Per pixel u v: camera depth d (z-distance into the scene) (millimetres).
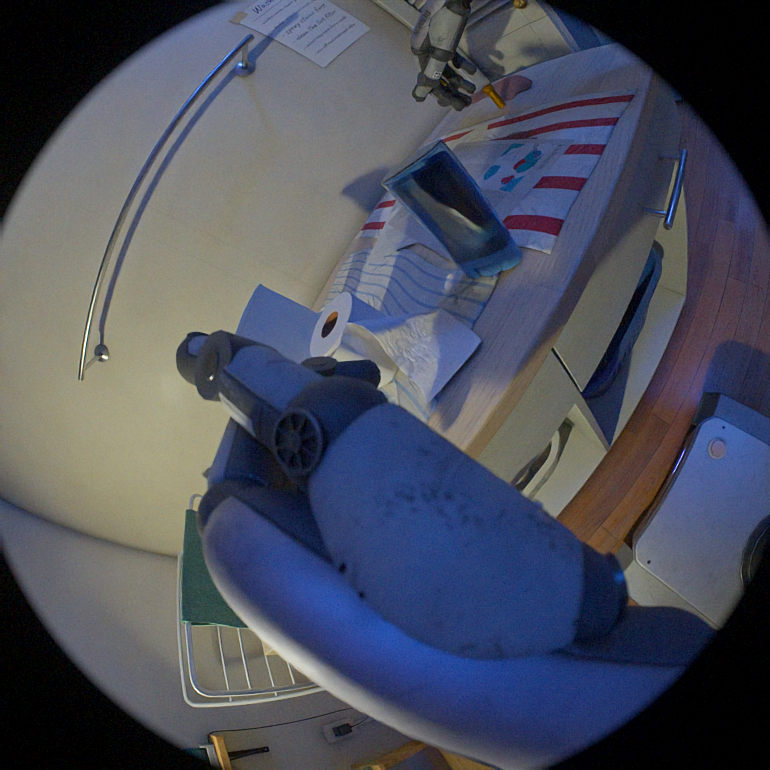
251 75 310
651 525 368
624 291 248
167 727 233
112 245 306
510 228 228
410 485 54
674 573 281
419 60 249
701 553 252
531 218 210
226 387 88
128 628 439
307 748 379
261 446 101
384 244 438
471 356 223
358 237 568
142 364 514
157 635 492
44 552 383
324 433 65
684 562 274
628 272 236
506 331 203
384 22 309
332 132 456
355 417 69
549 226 191
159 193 370
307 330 417
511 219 230
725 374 427
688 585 243
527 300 195
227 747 274
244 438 100
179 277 477
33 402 368
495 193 260
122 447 561
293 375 83
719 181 391
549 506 746
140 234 391
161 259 440
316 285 627
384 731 527
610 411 690
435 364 250
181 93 269
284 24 249
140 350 498
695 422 423
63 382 410
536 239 199
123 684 266
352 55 353
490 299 225
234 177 429
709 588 202
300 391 79
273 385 81
